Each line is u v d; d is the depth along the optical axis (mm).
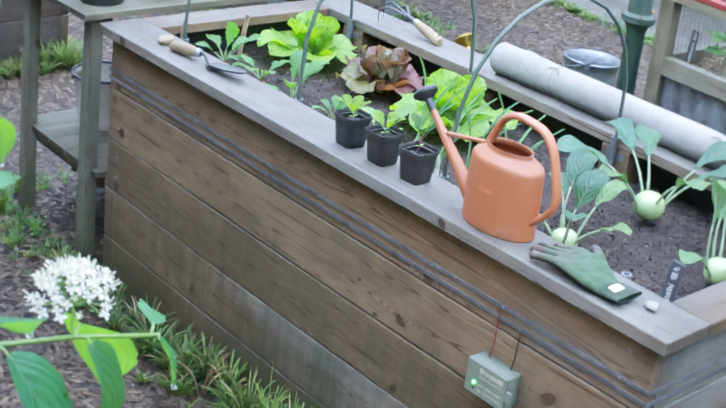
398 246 2765
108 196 3737
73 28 6162
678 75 4574
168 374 3414
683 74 4556
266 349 3226
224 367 3339
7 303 3648
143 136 3520
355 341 2937
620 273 2687
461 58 3626
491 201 2511
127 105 3561
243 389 3343
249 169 3148
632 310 2305
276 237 3108
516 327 2525
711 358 2412
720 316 2323
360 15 3919
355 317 2922
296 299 3088
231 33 3586
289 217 3053
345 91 3533
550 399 2489
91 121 3793
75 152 3964
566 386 2450
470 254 2597
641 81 6462
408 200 2667
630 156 3167
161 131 3440
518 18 2740
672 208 3066
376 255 2827
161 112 3425
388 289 2815
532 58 3423
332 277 2963
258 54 3797
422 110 3289
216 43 3657
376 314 2862
